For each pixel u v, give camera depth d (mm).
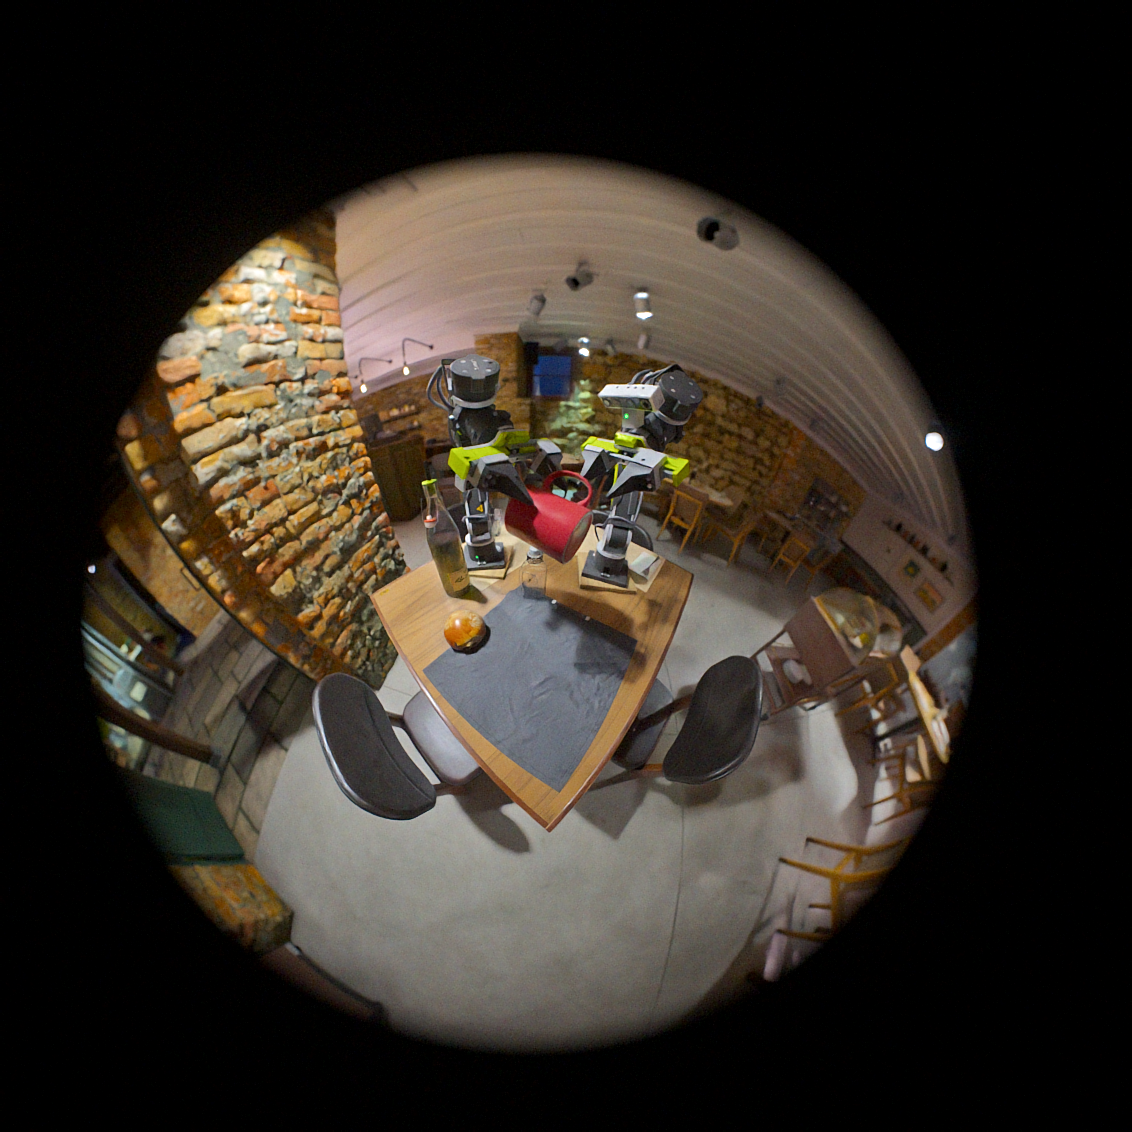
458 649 449
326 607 732
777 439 1740
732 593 1797
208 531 217
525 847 617
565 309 1051
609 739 332
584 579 614
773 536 2957
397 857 502
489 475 207
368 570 970
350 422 593
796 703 635
